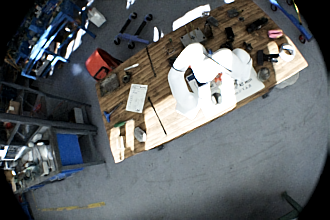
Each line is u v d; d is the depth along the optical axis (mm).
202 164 1641
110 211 2018
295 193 1138
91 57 1570
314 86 1208
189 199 1624
